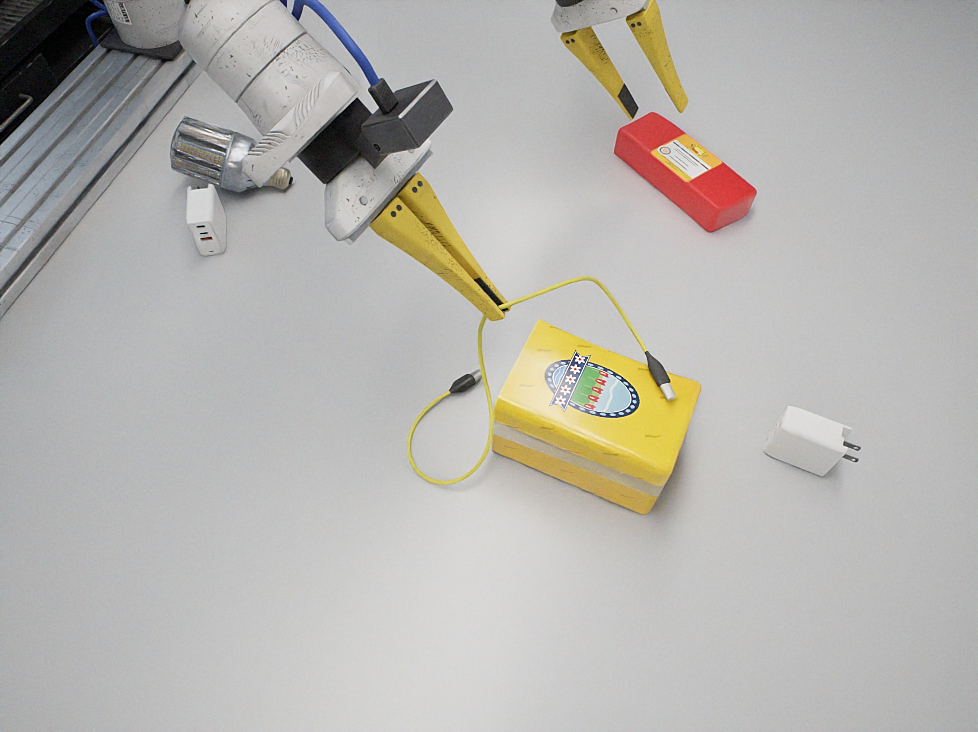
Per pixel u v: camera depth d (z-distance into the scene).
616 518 0.642
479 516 0.641
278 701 0.556
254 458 0.669
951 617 0.598
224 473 0.660
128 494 0.648
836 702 0.562
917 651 0.583
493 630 0.587
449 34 1.041
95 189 0.840
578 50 0.759
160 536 0.627
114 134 0.852
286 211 0.843
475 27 1.052
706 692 0.564
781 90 0.981
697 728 0.550
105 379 0.713
